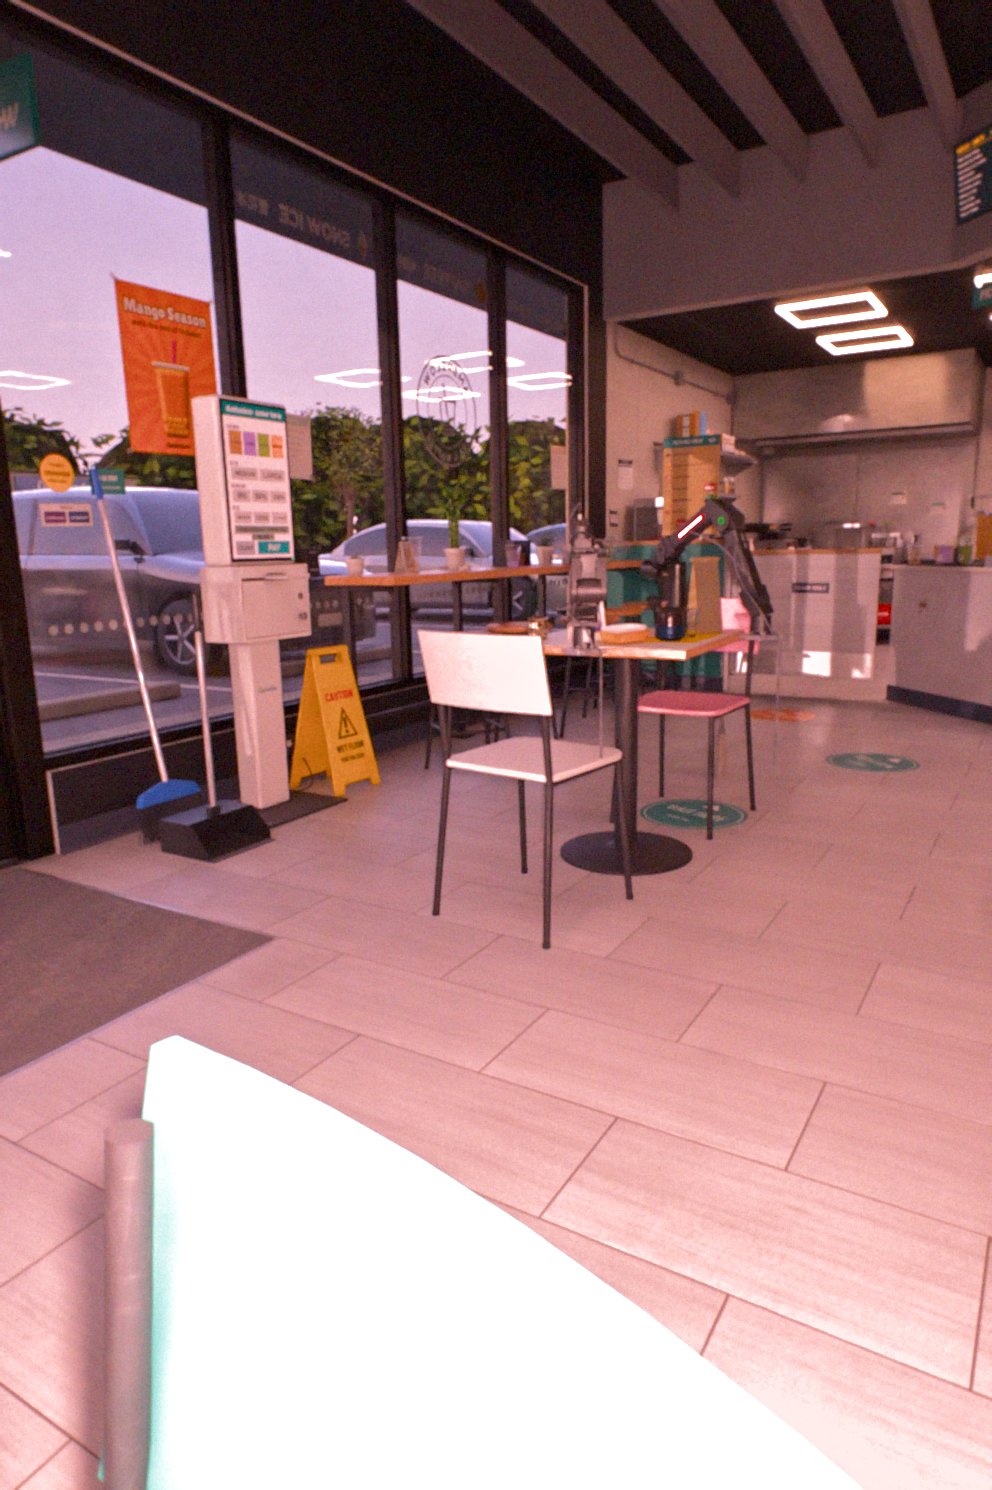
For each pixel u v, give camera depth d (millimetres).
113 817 3488
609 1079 1847
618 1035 2011
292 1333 362
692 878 2939
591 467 6629
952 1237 1410
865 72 4946
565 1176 1567
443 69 4793
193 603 3198
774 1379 1179
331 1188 352
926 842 3232
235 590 3481
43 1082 1882
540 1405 280
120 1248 389
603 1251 1399
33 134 3417
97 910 2789
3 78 3444
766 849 3197
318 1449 350
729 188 5798
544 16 4352
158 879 3041
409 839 3398
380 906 2769
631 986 2232
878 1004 2119
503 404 5611
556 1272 286
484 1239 301
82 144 4434
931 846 3189
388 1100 1794
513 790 4044
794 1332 1248
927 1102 1748
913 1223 1441
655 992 2200
